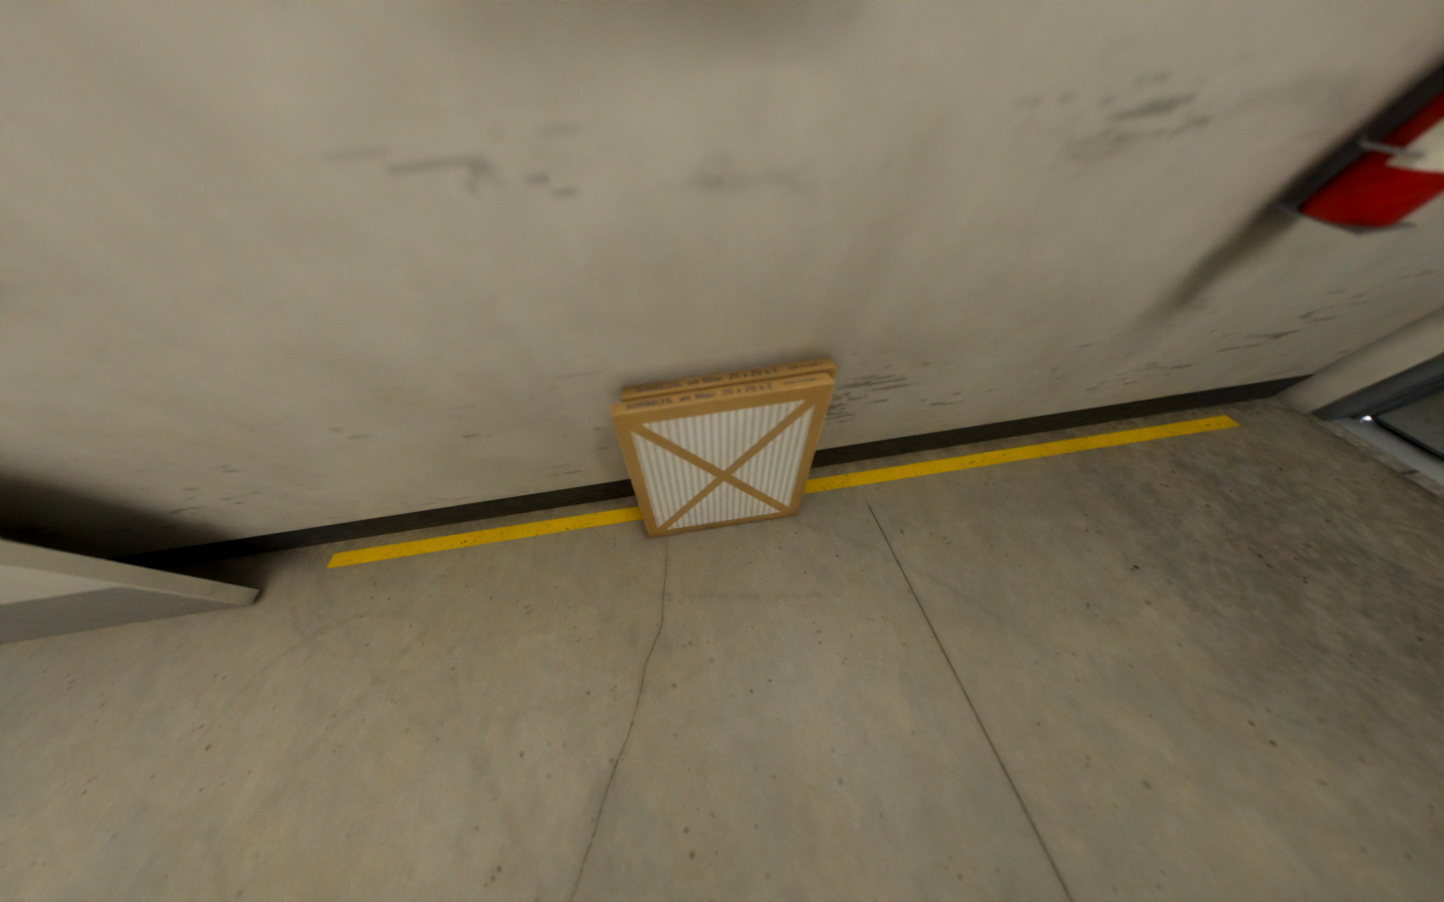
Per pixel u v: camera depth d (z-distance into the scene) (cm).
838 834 65.7
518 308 55.2
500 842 67.9
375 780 74.6
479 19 31.8
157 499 81.0
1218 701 73.6
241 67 32.1
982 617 85.7
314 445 73.8
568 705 80.4
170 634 95.7
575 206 44.9
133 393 57.7
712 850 65.5
